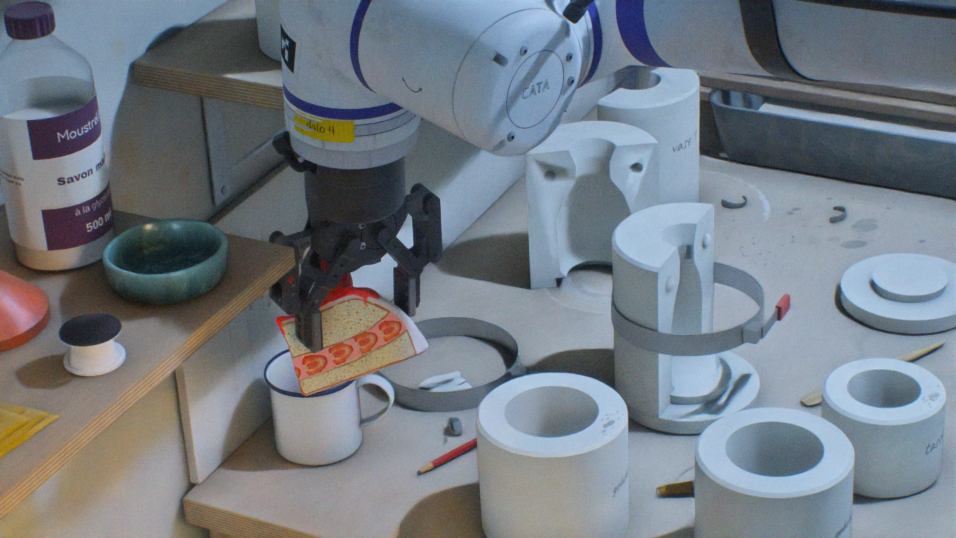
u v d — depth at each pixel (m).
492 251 2.206
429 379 1.959
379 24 1.352
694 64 1.354
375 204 1.491
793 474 1.698
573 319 2.070
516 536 1.712
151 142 1.702
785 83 2.332
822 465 1.627
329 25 1.385
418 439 1.894
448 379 1.955
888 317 2.006
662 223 1.876
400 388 1.938
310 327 1.552
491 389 1.937
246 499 1.824
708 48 1.325
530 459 1.667
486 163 2.264
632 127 2.097
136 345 1.322
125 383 1.282
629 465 1.839
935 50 1.188
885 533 1.731
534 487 1.679
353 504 1.808
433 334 2.052
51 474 1.220
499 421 1.707
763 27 1.277
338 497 1.819
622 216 2.121
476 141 1.325
